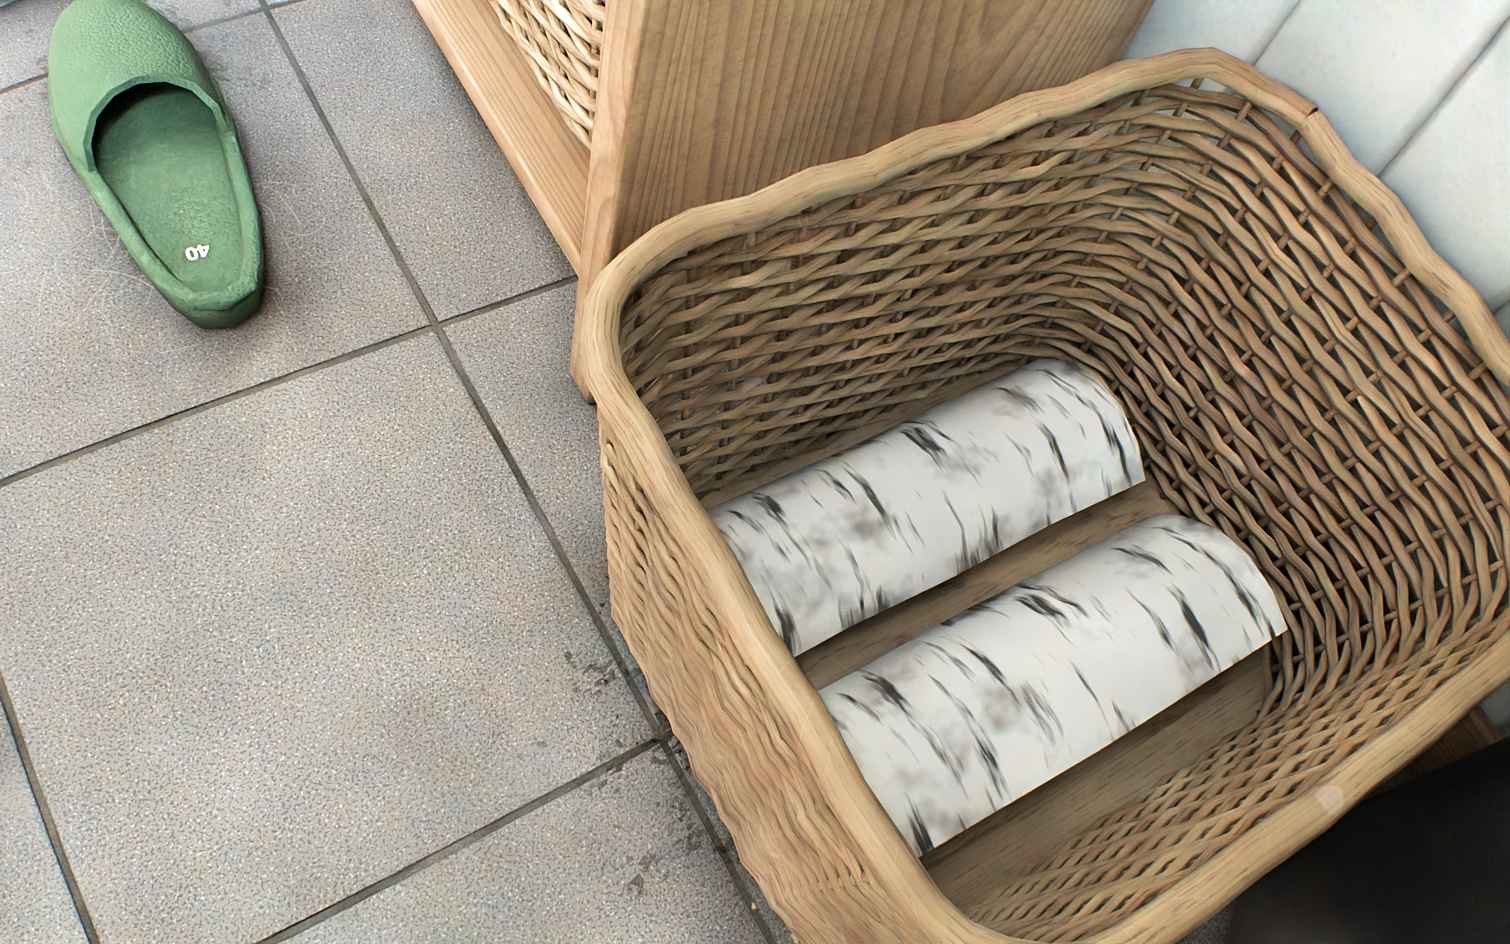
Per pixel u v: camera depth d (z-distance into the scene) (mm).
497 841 629
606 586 705
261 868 602
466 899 613
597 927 618
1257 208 660
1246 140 647
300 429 716
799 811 481
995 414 737
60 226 750
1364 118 620
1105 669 653
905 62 621
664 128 561
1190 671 671
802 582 659
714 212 512
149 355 720
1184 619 679
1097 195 694
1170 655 669
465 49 753
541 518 719
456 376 752
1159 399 766
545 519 719
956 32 622
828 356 669
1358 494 668
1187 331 732
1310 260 645
